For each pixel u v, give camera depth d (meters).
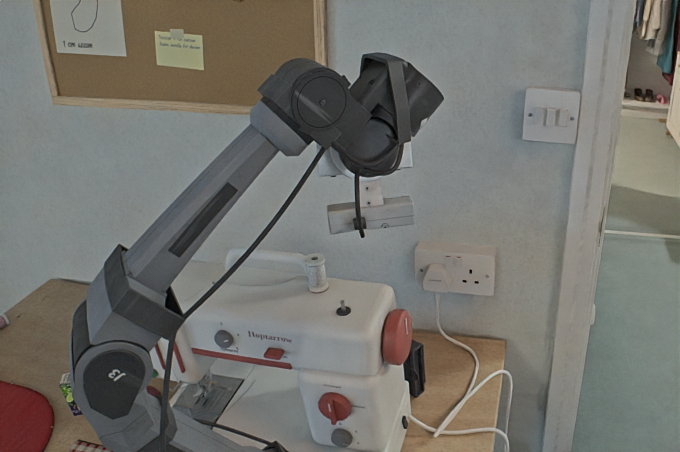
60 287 0.927
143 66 0.779
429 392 0.863
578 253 0.936
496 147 0.871
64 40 0.749
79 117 0.818
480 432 0.799
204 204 0.362
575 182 0.879
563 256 0.939
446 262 0.914
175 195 0.891
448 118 0.848
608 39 0.789
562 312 0.988
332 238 0.935
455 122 0.851
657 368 2.040
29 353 0.750
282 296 0.608
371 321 0.596
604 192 0.909
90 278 0.967
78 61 0.767
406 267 0.963
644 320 2.327
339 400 0.583
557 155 0.879
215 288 0.366
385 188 0.896
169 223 0.352
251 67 0.792
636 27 5.634
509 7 0.779
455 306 1.000
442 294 0.989
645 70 5.833
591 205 0.905
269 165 0.872
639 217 3.294
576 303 0.987
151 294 0.347
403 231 0.931
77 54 0.762
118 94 0.797
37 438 0.604
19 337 0.776
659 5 5.030
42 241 0.926
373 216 0.520
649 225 3.206
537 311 1.008
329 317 0.587
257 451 0.515
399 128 0.456
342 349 0.578
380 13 0.775
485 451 0.766
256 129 0.388
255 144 0.380
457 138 0.863
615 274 2.658
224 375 0.713
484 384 0.899
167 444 0.387
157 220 0.364
